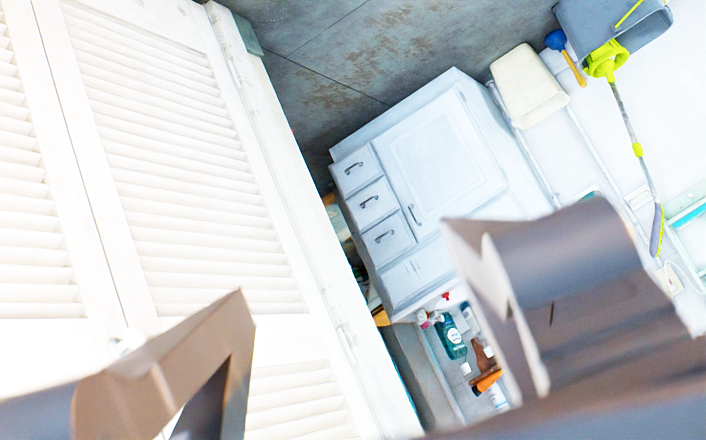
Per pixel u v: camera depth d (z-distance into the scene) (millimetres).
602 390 96
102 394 116
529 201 3202
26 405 109
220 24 2251
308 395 1693
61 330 1206
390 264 3163
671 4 3615
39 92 1466
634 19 3250
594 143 3543
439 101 3268
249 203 1932
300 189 2113
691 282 3280
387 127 3323
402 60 3139
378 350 2027
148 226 1559
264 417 1521
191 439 149
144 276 1450
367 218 3219
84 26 1725
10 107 1384
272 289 1816
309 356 1752
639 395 81
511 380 152
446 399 3402
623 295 113
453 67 3397
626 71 3590
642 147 3481
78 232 1356
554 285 118
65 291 1267
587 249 119
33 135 1400
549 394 98
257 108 2159
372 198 3204
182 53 2032
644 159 3465
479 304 166
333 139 3402
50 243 1305
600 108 3578
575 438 78
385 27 2879
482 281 145
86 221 1388
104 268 1362
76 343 1218
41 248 1291
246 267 1750
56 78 1531
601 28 3281
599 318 109
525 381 149
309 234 2018
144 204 1567
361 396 1840
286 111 3016
